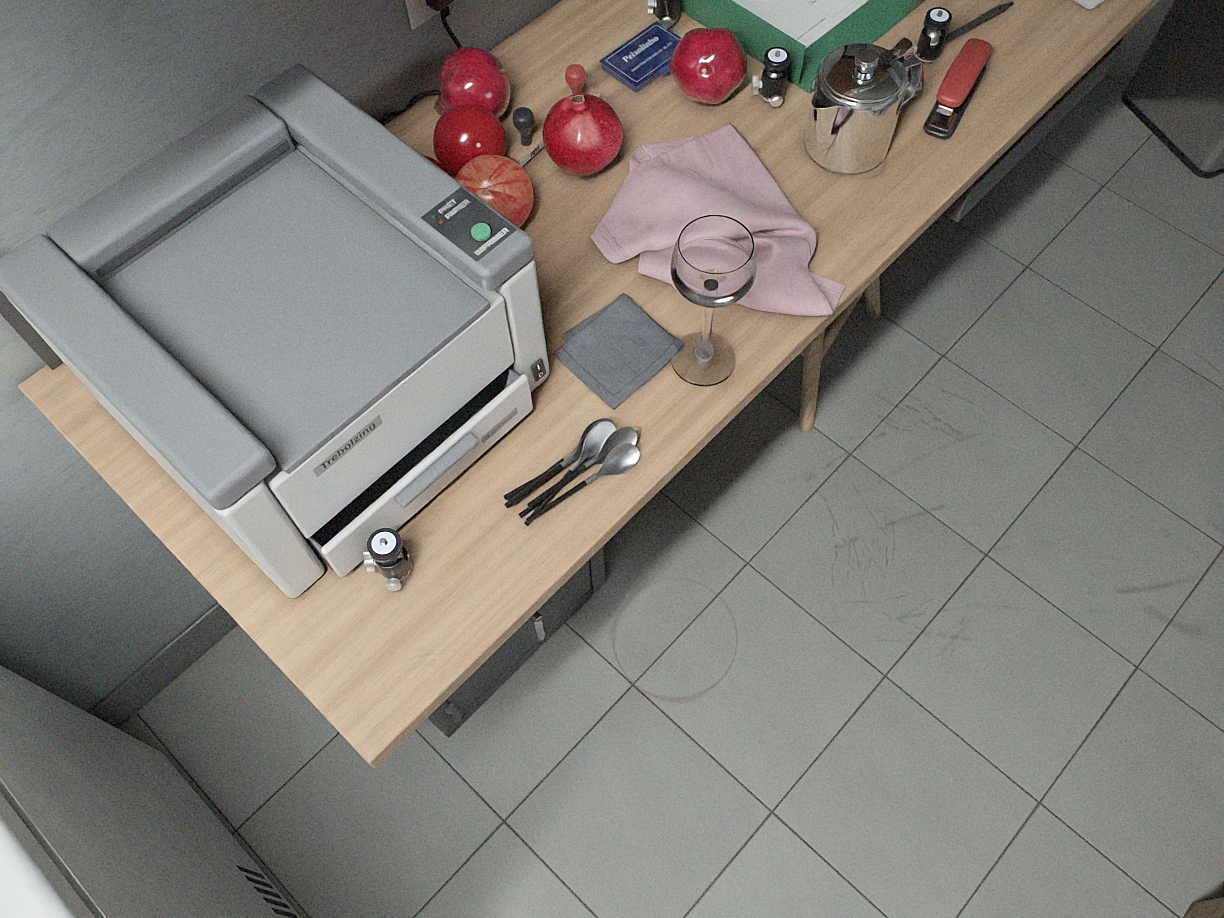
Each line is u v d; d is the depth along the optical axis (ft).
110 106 3.335
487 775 5.488
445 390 3.182
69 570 4.569
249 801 5.442
